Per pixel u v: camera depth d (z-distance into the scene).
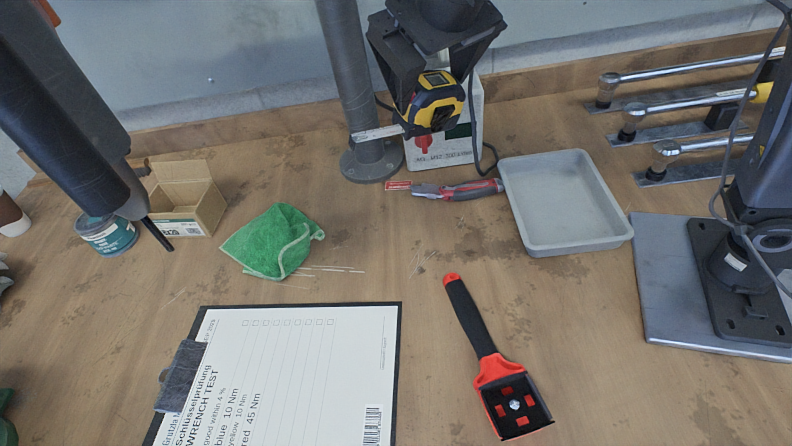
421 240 0.664
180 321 0.630
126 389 0.567
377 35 0.405
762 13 0.793
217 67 0.814
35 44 0.255
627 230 0.574
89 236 0.707
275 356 0.561
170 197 0.797
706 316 0.499
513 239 0.637
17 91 0.213
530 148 0.773
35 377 0.603
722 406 0.444
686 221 0.595
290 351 0.563
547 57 0.843
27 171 1.013
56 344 0.637
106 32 0.757
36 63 0.257
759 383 0.453
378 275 0.631
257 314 0.612
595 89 0.867
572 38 0.816
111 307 0.670
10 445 0.526
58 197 0.907
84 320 0.661
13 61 0.210
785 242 0.423
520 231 0.602
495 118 0.853
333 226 0.716
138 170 0.894
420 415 0.485
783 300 0.497
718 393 0.453
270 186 0.817
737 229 0.431
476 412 0.478
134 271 0.717
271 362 0.556
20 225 0.830
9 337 0.661
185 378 0.556
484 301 0.573
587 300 0.550
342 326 0.576
